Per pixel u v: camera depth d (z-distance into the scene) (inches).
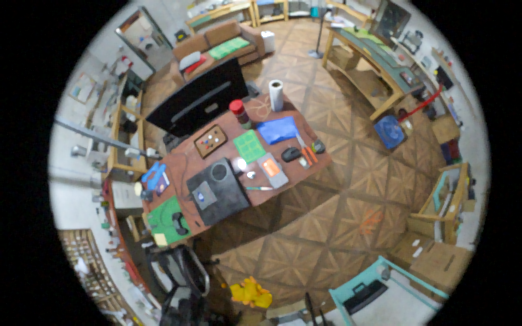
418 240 33.42
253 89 43.69
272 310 43.79
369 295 32.08
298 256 52.80
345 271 48.96
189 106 30.64
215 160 31.41
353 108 61.15
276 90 23.92
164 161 32.86
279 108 30.67
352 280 45.17
